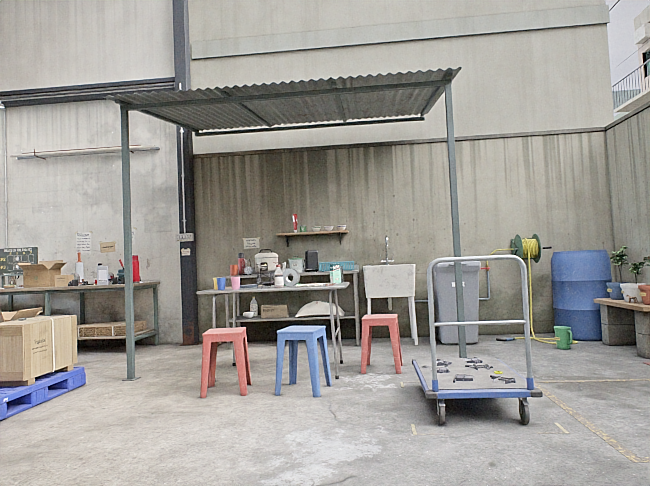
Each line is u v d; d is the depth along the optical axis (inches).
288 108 195.44
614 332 180.69
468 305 195.41
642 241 192.13
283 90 160.72
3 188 244.99
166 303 234.09
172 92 156.27
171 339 233.11
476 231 220.98
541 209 218.54
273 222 230.50
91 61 243.07
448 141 151.90
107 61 242.22
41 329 136.60
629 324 180.58
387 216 225.27
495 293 219.03
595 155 217.18
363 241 225.89
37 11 247.13
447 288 195.98
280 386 131.75
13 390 126.91
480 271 220.08
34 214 242.75
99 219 239.23
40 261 227.93
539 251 205.98
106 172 239.87
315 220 228.54
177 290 233.81
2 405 119.71
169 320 233.59
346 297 225.61
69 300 239.05
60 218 241.29
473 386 104.30
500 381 107.49
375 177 226.56
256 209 231.58
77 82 243.36
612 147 211.89
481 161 222.04
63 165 242.28
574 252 195.78
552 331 215.93
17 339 129.52
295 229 223.14
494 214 220.50
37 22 246.88
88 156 241.16
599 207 216.10
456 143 223.50
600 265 192.60
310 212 228.93
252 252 230.91
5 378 129.23
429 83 153.22
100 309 237.28
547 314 216.44
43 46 246.00
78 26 244.55
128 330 159.71
